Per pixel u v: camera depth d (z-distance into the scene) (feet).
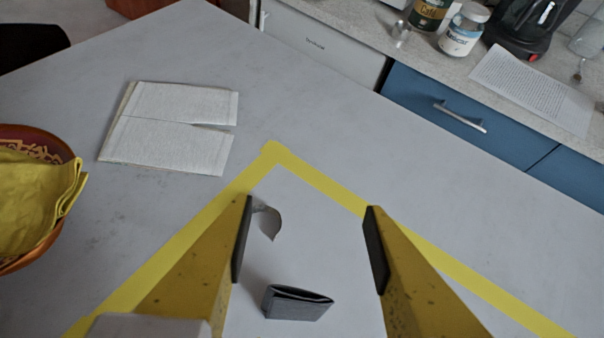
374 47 2.954
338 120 2.424
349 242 1.834
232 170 2.012
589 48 3.382
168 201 1.821
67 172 1.474
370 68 3.254
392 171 2.200
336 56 3.401
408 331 0.255
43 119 2.033
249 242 1.747
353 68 3.370
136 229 1.698
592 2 3.256
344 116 2.460
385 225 0.355
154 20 2.846
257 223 1.821
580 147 2.475
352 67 3.370
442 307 0.257
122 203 1.774
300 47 3.604
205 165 1.972
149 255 1.628
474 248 1.931
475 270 1.845
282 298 1.268
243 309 1.541
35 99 2.120
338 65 3.457
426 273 0.291
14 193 1.427
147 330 0.207
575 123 2.538
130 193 1.817
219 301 0.263
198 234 1.730
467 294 1.751
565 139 2.502
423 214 2.024
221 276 0.267
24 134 1.620
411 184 2.156
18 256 1.296
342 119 2.437
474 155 2.413
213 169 1.966
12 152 1.560
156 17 2.878
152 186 1.863
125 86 2.311
